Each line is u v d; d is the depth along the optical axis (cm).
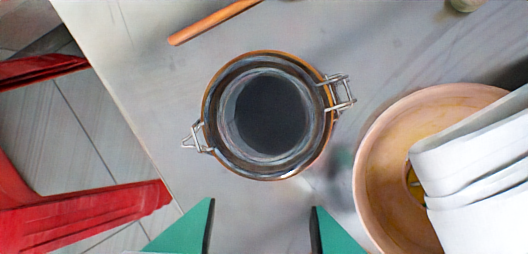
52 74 102.7
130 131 119.9
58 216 82.7
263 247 39.3
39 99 123.0
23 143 124.0
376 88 37.5
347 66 37.8
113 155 120.8
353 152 38.0
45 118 122.9
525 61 36.0
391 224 35.0
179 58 39.7
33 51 115.8
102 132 121.0
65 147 122.5
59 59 106.0
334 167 38.2
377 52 37.4
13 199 76.1
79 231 87.9
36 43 112.9
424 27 36.9
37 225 78.9
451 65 36.7
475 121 24.6
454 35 36.6
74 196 86.7
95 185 121.7
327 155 38.3
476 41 36.4
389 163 36.0
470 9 35.6
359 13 37.5
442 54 36.7
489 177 22.7
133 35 40.2
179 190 40.1
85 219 88.3
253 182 39.2
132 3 40.1
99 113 120.9
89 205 88.6
